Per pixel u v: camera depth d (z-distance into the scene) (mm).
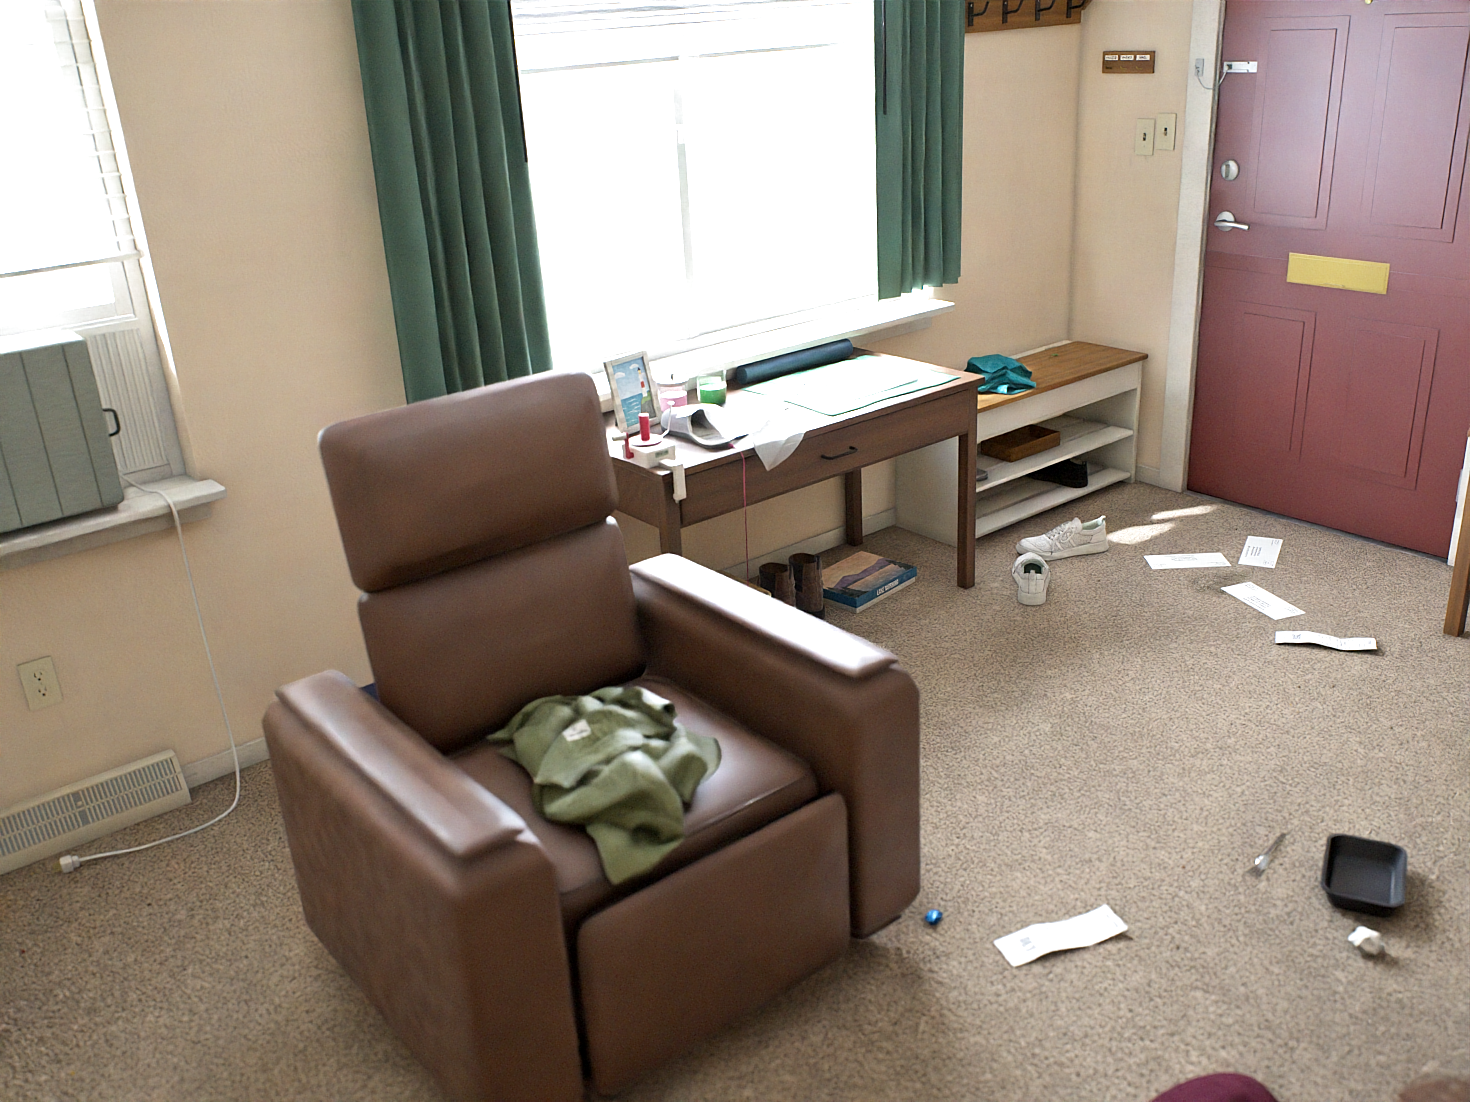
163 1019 2496
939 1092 2228
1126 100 4477
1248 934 2550
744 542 4199
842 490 4412
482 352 3380
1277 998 2388
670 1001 2145
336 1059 2376
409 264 3145
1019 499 4648
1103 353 4694
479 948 1893
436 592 2417
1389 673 3453
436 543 2362
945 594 4050
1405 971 2434
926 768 3154
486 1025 1940
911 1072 2273
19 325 2835
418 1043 2163
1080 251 4795
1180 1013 2367
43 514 2803
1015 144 4482
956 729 3312
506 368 3436
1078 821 2922
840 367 4002
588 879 2094
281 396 3142
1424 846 2773
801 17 3839
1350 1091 2182
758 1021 2406
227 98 2889
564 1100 2083
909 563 4283
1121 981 2450
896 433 3681
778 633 2463
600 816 2162
